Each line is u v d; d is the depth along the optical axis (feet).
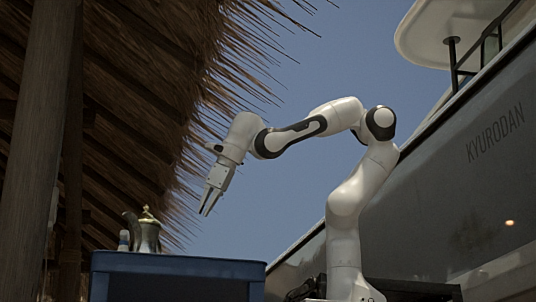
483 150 11.483
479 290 11.591
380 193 15.430
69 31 9.874
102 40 15.467
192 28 13.193
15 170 8.852
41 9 9.797
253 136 7.753
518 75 10.640
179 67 14.402
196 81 15.410
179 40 13.641
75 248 23.835
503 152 10.940
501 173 10.977
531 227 10.245
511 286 10.773
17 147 8.979
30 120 9.098
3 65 20.194
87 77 17.450
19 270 8.376
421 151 13.595
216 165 7.677
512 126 10.736
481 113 11.581
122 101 17.293
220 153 7.589
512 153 10.714
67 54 9.745
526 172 10.372
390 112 7.762
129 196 22.500
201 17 12.490
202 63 13.542
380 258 15.332
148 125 17.636
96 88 17.592
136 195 21.981
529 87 10.368
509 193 10.766
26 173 8.825
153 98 15.598
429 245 13.181
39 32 9.644
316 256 19.583
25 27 17.244
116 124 17.761
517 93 10.645
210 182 7.637
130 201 21.942
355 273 7.338
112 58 15.892
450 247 12.437
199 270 6.715
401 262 14.321
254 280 6.803
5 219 8.610
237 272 6.790
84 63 16.907
